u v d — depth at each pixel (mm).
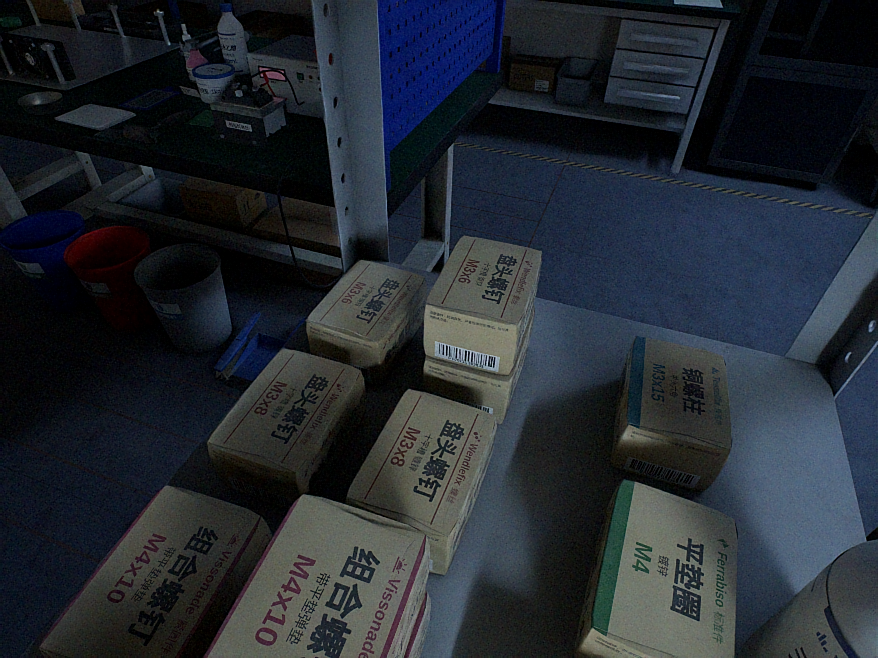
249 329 1880
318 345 480
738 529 391
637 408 402
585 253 2384
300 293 2136
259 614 240
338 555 260
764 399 483
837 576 243
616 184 2872
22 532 1390
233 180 1209
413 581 252
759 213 2676
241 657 227
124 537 321
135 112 1407
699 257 2379
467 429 385
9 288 2122
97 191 2301
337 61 490
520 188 2817
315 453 375
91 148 1307
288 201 2214
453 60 1350
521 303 404
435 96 1294
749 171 2892
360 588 249
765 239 2499
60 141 1331
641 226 2562
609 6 2538
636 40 2613
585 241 2456
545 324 552
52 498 1462
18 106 1421
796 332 2024
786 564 372
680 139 2911
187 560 312
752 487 417
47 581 1301
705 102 3283
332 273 1958
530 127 3418
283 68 1327
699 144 3277
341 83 506
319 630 235
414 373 498
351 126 535
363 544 264
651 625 291
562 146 3215
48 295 1957
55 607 1258
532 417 463
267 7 3881
